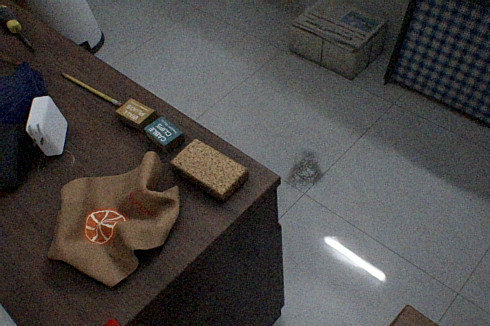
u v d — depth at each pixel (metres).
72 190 0.633
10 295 0.594
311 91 1.897
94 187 0.670
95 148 0.741
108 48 2.198
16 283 0.604
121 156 0.726
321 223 1.512
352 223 1.502
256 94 1.916
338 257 1.433
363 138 1.718
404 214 1.506
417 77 1.754
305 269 1.418
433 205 1.517
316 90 1.898
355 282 1.379
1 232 0.657
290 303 1.357
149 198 0.619
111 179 0.690
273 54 2.063
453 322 1.278
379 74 1.922
